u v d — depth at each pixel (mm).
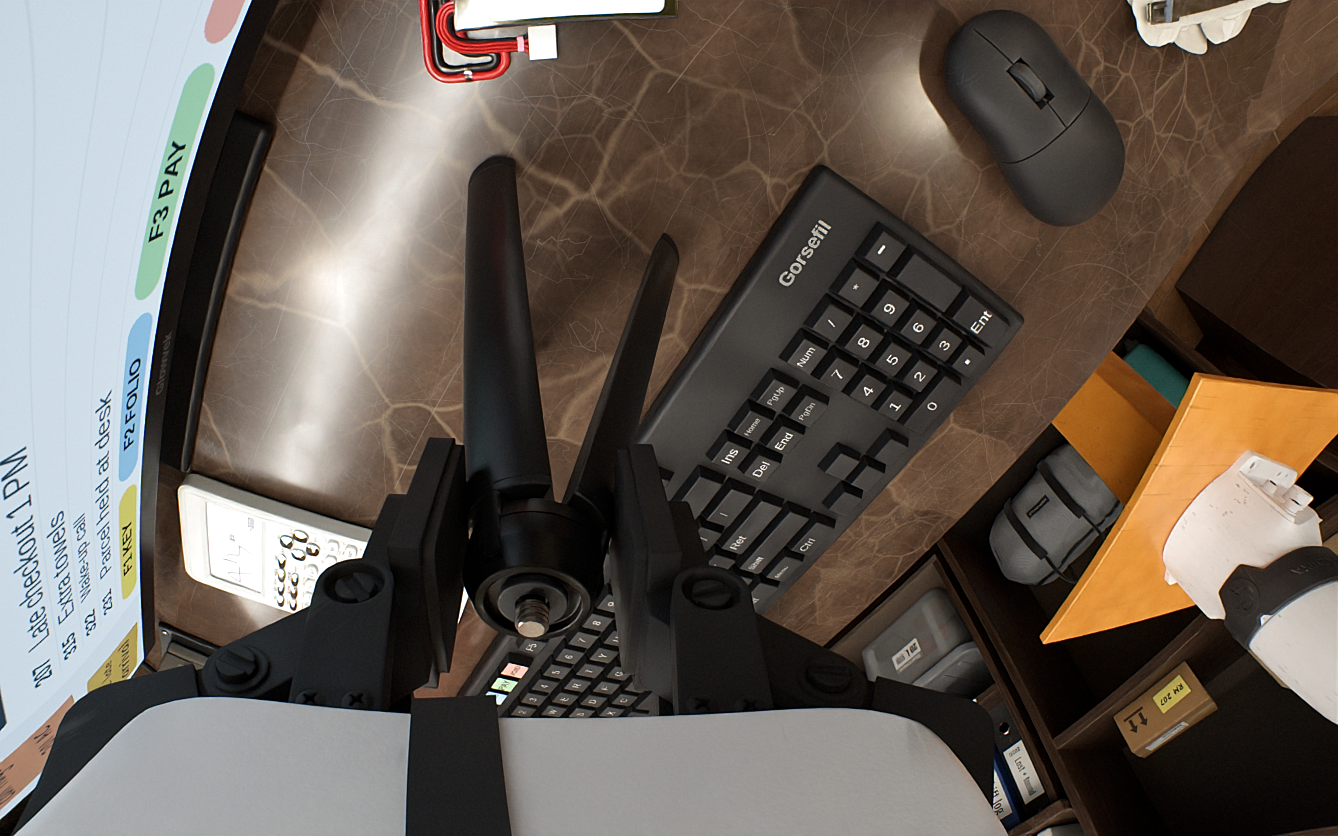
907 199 266
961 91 223
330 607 81
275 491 313
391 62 211
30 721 202
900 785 56
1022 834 1016
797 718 65
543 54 213
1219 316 1217
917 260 258
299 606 345
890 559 398
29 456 144
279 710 56
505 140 235
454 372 288
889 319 272
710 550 345
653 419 297
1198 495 501
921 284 264
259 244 241
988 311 275
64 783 52
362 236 247
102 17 102
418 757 53
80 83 105
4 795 212
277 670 74
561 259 265
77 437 168
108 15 102
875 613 1740
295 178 229
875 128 247
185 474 300
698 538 117
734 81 232
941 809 53
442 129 229
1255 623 415
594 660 388
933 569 1659
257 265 246
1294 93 243
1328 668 365
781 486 328
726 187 256
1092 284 300
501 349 152
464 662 408
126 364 186
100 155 122
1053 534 1460
